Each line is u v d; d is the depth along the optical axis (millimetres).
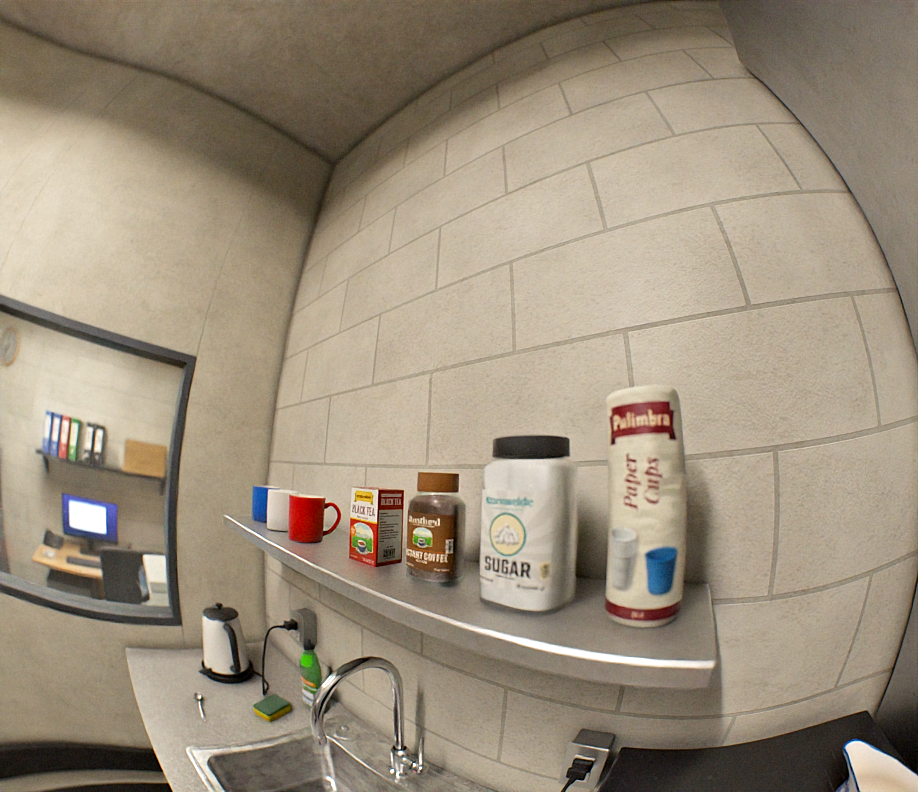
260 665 807
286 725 544
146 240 814
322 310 1139
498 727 453
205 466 979
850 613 162
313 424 1009
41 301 466
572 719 387
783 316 336
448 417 678
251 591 1021
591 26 644
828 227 271
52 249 468
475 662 519
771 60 186
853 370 250
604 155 563
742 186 381
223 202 1064
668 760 221
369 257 1016
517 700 452
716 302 406
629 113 536
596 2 590
